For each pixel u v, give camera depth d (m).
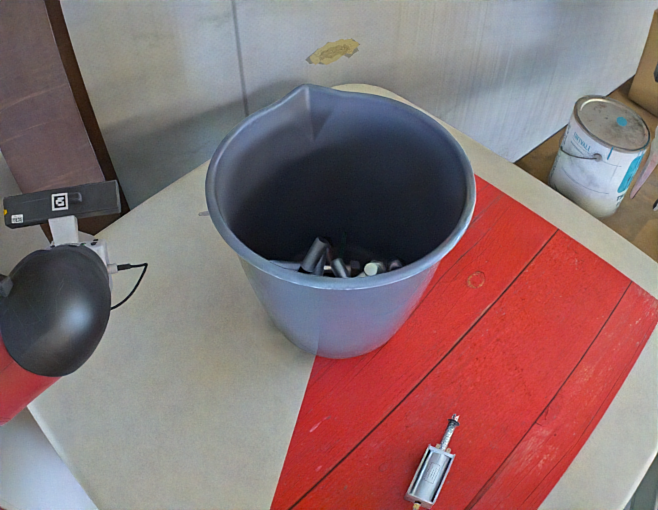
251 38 1.173
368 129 0.745
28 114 0.775
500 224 0.936
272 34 1.186
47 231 0.968
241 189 0.714
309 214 0.850
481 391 0.751
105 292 0.441
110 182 0.534
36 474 1.063
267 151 0.732
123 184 1.332
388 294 0.592
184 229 0.929
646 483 1.233
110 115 1.165
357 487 0.672
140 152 1.282
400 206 0.800
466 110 1.643
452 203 0.665
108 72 1.081
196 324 0.818
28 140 0.809
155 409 0.734
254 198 0.753
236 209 0.707
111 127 1.190
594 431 0.709
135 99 1.164
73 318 0.380
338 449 0.704
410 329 0.814
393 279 0.538
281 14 1.155
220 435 0.715
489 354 0.786
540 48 1.548
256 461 0.694
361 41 1.297
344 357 0.766
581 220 0.949
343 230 0.879
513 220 0.942
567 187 1.029
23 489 0.969
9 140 0.790
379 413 0.735
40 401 0.732
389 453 0.700
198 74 1.188
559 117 1.875
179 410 0.735
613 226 1.031
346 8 1.206
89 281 0.416
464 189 0.621
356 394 0.752
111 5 0.968
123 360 0.779
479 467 0.684
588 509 0.638
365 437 0.714
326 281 0.534
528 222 0.939
